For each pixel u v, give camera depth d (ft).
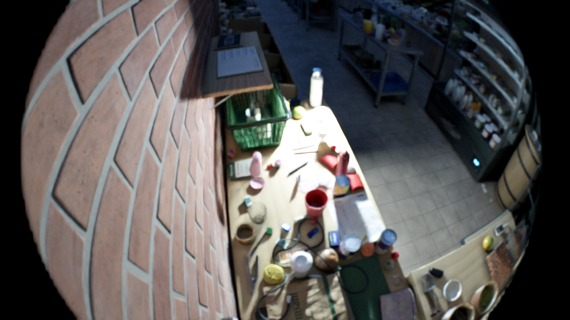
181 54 2.204
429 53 10.938
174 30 1.976
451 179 6.878
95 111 0.748
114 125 0.907
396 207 6.376
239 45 4.254
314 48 13.405
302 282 2.850
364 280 2.904
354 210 3.680
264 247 3.333
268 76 3.448
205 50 3.783
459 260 2.723
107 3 0.721
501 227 2.838
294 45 13.743
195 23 2.998
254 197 3.911
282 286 2.823
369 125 8.713
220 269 2.517
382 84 8.624
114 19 0.833
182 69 2.221
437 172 7.114
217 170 3.693
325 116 4.913
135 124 1.133
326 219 3.604
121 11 0.902
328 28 16.052
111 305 0.564
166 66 1.714
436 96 8.345
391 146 7.971
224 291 2.463
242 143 4.343
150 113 1.359
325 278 2.870
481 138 6.200
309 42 14.065
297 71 11.472
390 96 10.020
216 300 2.022
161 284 1.057
